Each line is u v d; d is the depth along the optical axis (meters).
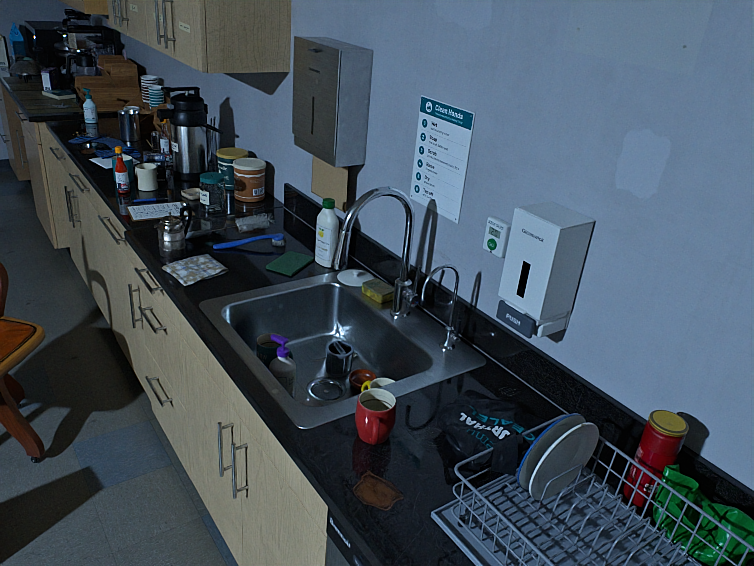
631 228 1.287
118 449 2.531
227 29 2.136
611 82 1.259
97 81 3.920
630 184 1.269
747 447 1.178
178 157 2.684
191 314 1.758
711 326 1.188
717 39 1.078
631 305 1.323
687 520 1.116
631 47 1.209
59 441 2.542
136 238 2.169
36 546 2.103
